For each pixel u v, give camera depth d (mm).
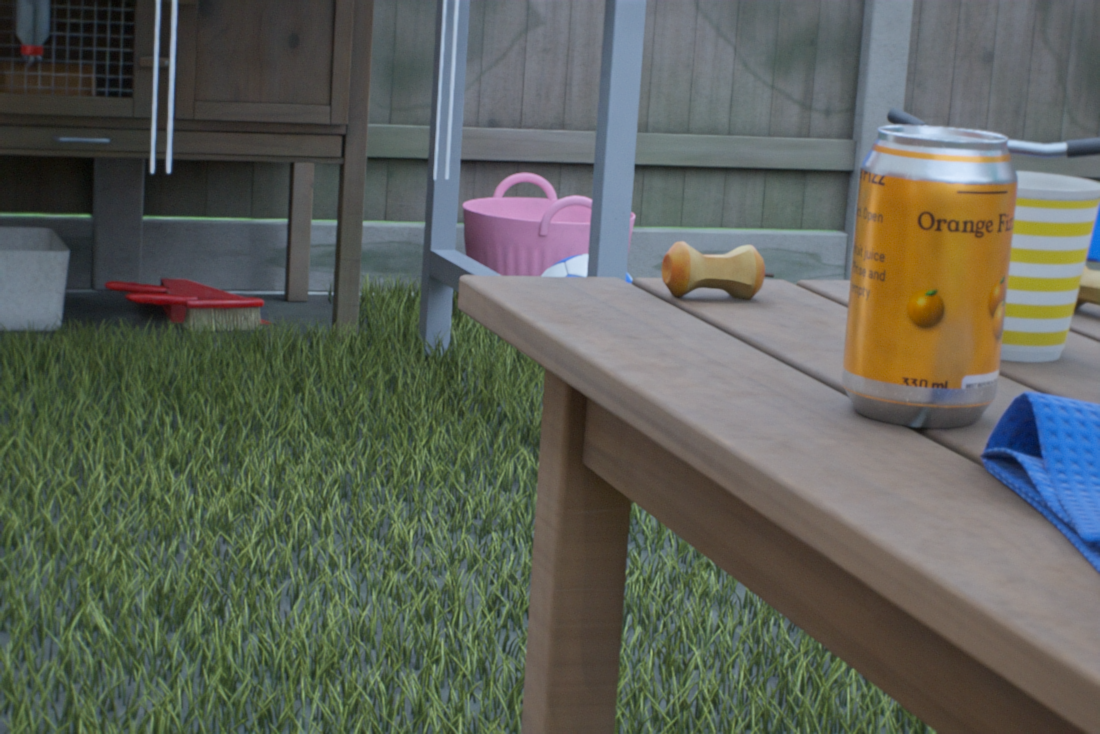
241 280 5471
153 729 2654
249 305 5025
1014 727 876
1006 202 1044
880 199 1045
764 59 5761
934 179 1031
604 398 1146
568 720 1351
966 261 1038
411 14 5488
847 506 916
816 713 2865
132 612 3049
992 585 823
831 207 5888
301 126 4842
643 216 5749
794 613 1058
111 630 3005
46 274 4845
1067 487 926
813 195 5867
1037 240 1207
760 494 972
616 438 1270
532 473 4000
